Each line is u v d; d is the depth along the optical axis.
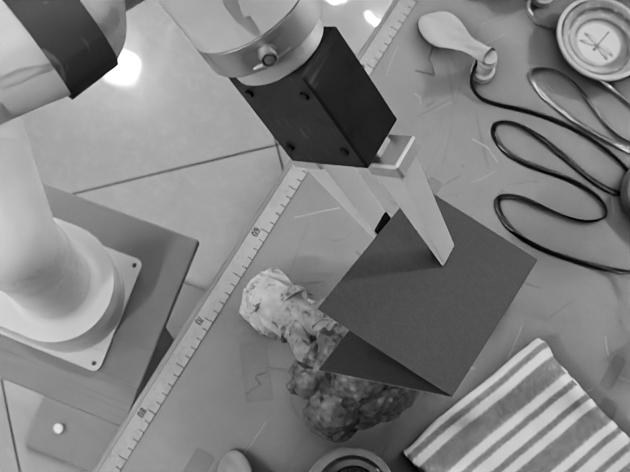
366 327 0.668
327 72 0.590
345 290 0.683
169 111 1.963
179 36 2.008
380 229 0.728
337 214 0.975
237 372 0.931
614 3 1.022
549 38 1.035
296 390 0.829
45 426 1.777
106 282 1.013
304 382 0.819
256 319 0.904
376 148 0.632
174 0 0.534
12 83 0.536
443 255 0.713
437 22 1.026
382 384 0.809
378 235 0.721
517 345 0.945
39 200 0.842
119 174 1.925
